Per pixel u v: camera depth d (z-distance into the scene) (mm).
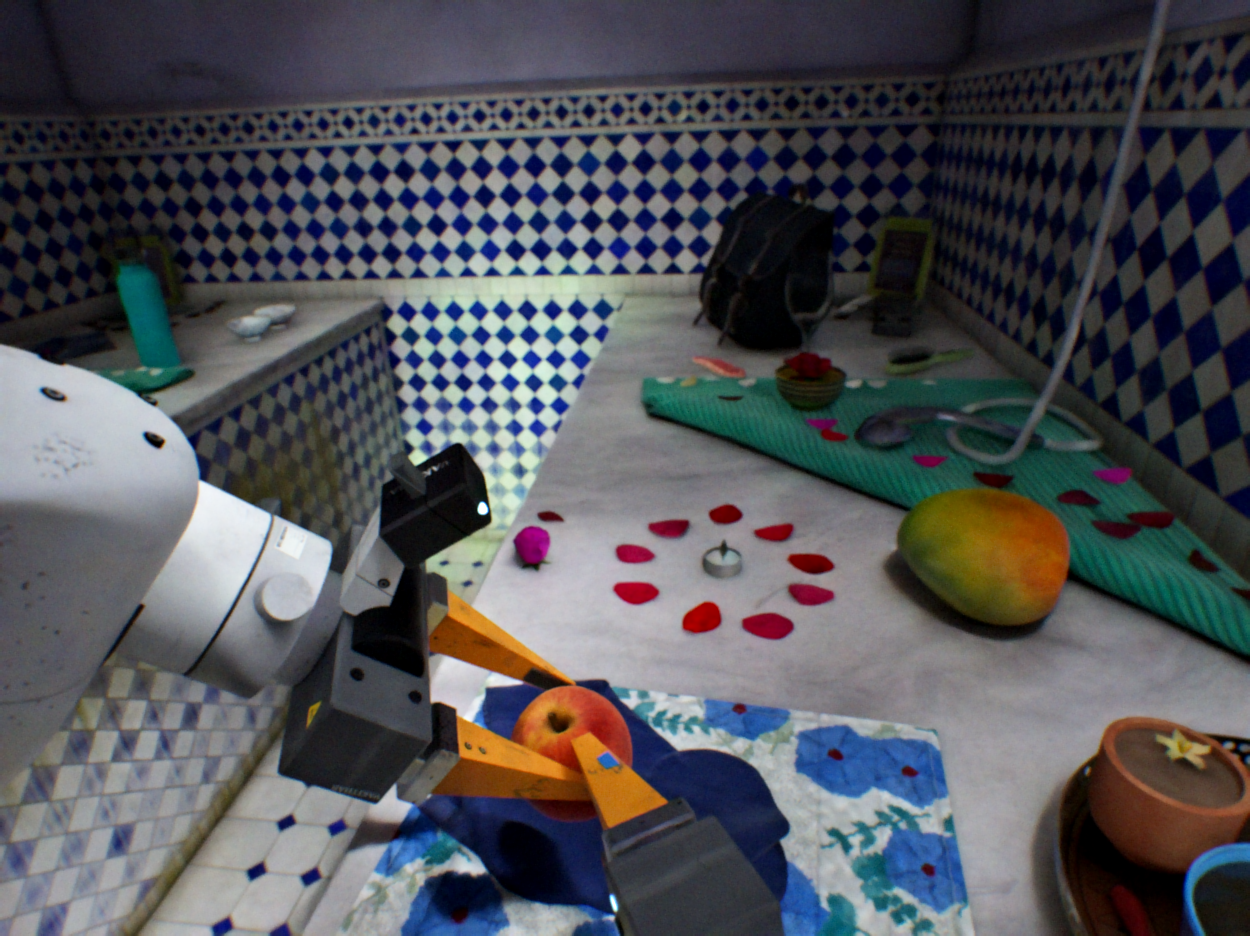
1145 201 930
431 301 2140
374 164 1995
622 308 1916
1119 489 870
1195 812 401
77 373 215
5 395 182
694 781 531
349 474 2006
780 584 767
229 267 2170
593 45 1832
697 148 1881
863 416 1110
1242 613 631
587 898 456
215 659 294
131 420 212
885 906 445
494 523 2428
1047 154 1209
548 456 1085
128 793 1248
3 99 1854
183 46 1951
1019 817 502
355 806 1500
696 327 1715
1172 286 873
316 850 1410
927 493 863
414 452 2354
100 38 1968
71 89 2034
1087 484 885
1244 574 744
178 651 289
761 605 736
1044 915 440
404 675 322
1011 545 634
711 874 238
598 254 2024
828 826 498
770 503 928
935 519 690
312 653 317
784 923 439
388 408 2240
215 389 1439
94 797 1178
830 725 582
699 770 542
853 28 1747
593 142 1905
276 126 1984
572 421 1207
